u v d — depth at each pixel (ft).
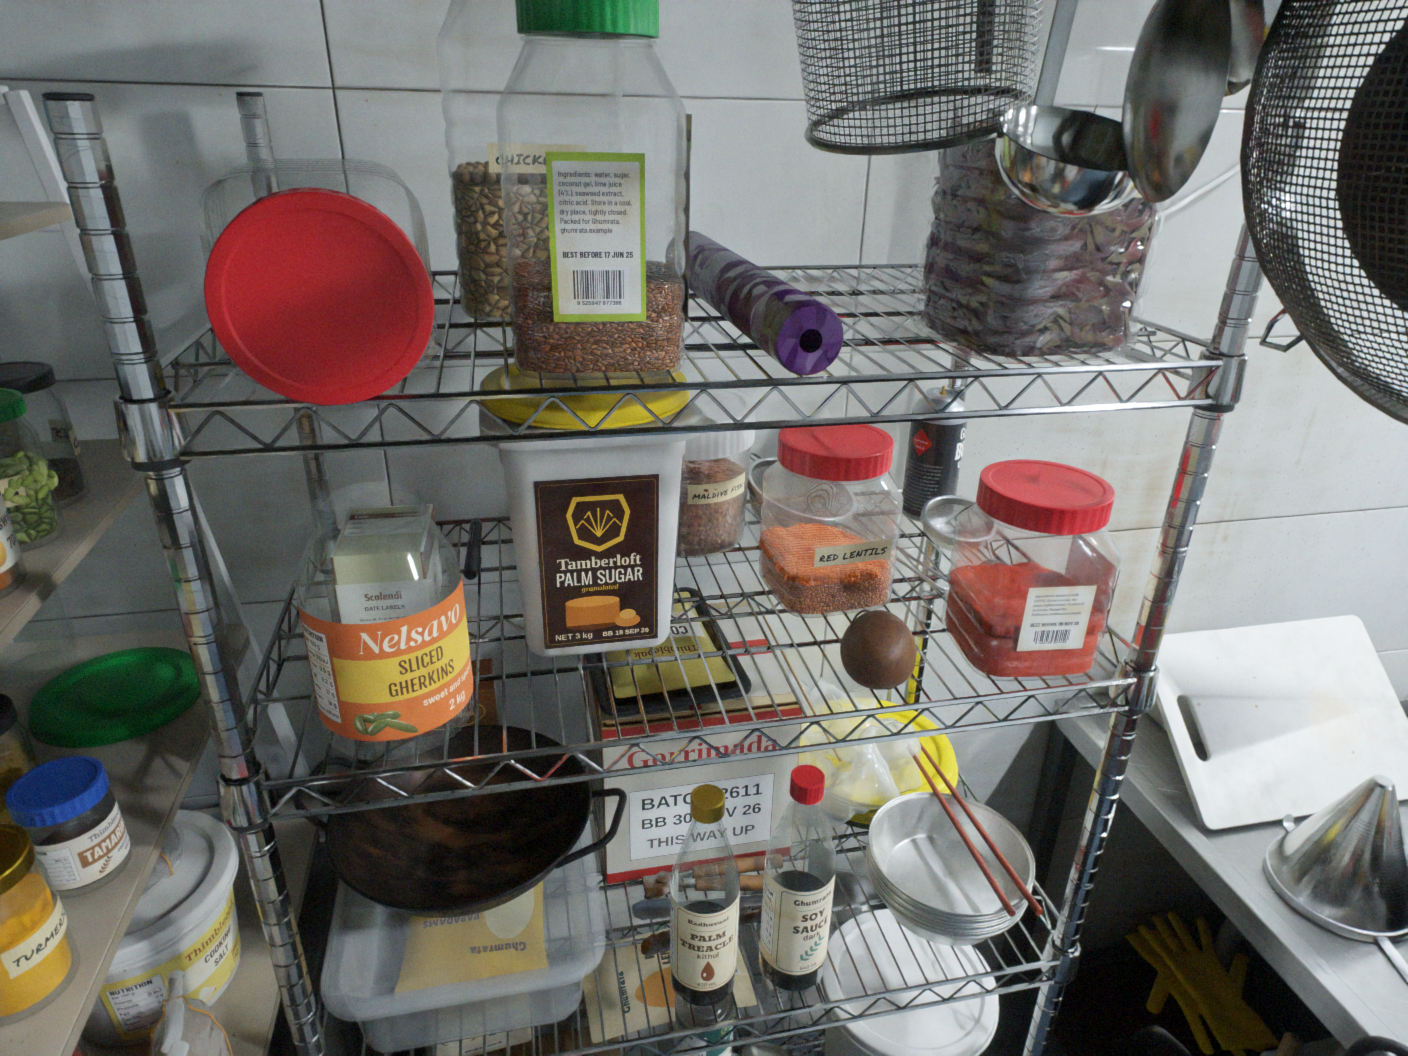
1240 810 4.195
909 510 3.799
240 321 1.718
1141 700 2.827
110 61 2.921
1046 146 1.480
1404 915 3.631
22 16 2.827
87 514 2.507
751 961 5.439
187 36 2.936
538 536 2.599
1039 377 2.261
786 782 3.572
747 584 4.295
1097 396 4.268
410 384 3.559
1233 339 2.364
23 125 2.636
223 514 3.617
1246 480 4.681
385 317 1.806
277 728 3.651
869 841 3.489
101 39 2.892
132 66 2.939
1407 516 5.040
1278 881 3.846
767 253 3.643
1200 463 2.512
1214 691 4.434
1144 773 4.517
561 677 4.290
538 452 2.477
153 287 3.221
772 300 2.214
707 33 3.258
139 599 3.691
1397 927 3.621
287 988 2.602
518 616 3.085
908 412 4.088
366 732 2.321
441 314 3.471
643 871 3.609
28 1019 1.963
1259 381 4.432
